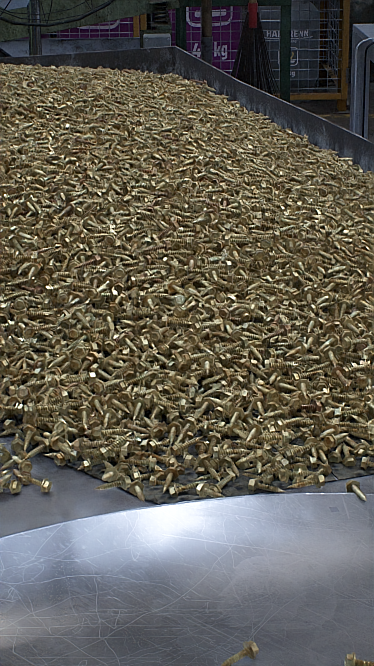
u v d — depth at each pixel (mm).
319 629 1019
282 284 1498
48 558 1076
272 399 1302
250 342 1397
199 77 2708
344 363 1408
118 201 1703
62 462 1255
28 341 1407
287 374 1397
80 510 1191
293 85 6631
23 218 1634
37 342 1421
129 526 1105
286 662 982
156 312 1447
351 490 1186
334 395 1344
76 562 1076
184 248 1602
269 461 1250
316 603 1050
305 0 6330
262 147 2136
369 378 1381
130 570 1073
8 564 1070
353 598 1056
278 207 1776
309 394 1315
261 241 1582
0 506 1198
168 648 999
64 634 1013
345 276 1579
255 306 1447
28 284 1513
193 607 1044
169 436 1294
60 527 1098
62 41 5084
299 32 6376
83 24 4718
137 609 1040
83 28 6471
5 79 2291
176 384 1347
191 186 1806
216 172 1860
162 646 1001
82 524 1102
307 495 1161
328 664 980
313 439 1269
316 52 6649
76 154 1895
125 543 1093
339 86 6477
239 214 1728
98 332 1422
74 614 1033
